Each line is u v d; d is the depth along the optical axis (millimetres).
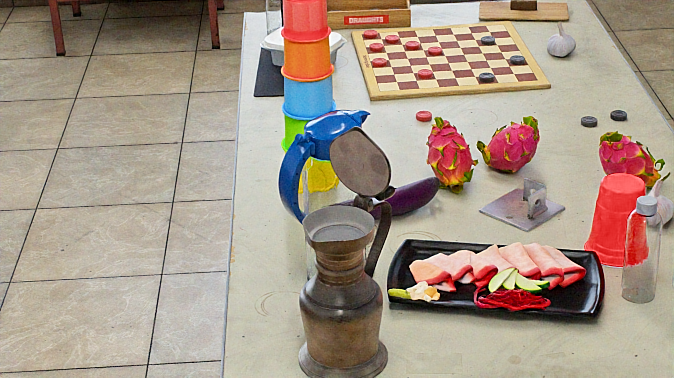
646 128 2231
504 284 1731
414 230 1932
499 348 1647
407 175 2098
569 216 1956
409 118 2302
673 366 1600
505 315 1715
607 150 1989
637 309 1719
